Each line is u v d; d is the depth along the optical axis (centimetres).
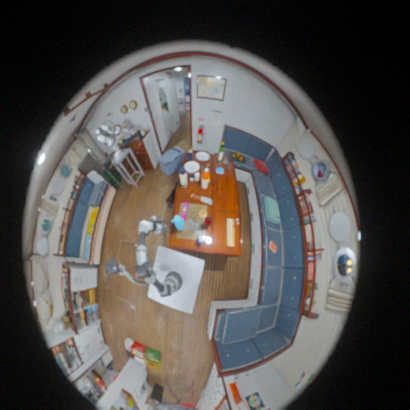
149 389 80.7
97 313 127.1
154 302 146.4
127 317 139.1
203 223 81.9
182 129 236.3
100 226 152.3
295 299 64.7
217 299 145.4
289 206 93.8
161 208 175.6
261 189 129.9
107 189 157.0
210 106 75.8
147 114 85.1
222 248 86.5
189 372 112.1
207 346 127.6
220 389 49.7
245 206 172.9
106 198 156.7
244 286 146.9
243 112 68.3
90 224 139.9
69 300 55.2
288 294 80.4
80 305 85.6
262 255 118.1
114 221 176.1
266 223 118.8
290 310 67.1
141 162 166.5
